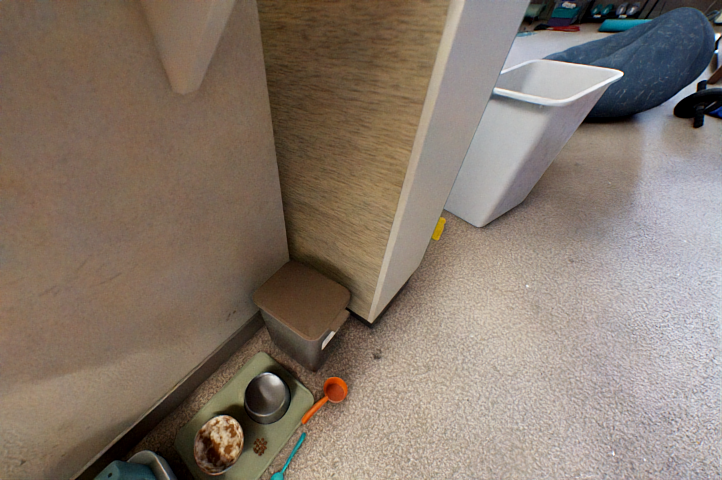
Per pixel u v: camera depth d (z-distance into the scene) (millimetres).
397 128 451
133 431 718
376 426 734
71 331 475
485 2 355
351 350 879
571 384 759
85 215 405
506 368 801
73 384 530
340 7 403
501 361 815
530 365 801
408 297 990
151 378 686
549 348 828
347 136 526
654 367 768
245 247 706
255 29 455
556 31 3167
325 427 743
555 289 958
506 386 770
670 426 678
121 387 626
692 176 1286
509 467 654
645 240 1064
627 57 1464
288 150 663
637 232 1094
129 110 382
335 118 520
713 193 1200
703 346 793
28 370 454
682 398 714
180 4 292
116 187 417
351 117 496
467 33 360
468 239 1150
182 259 576
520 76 1048
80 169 373
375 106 455
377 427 733
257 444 725
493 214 1146
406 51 379
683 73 1434
